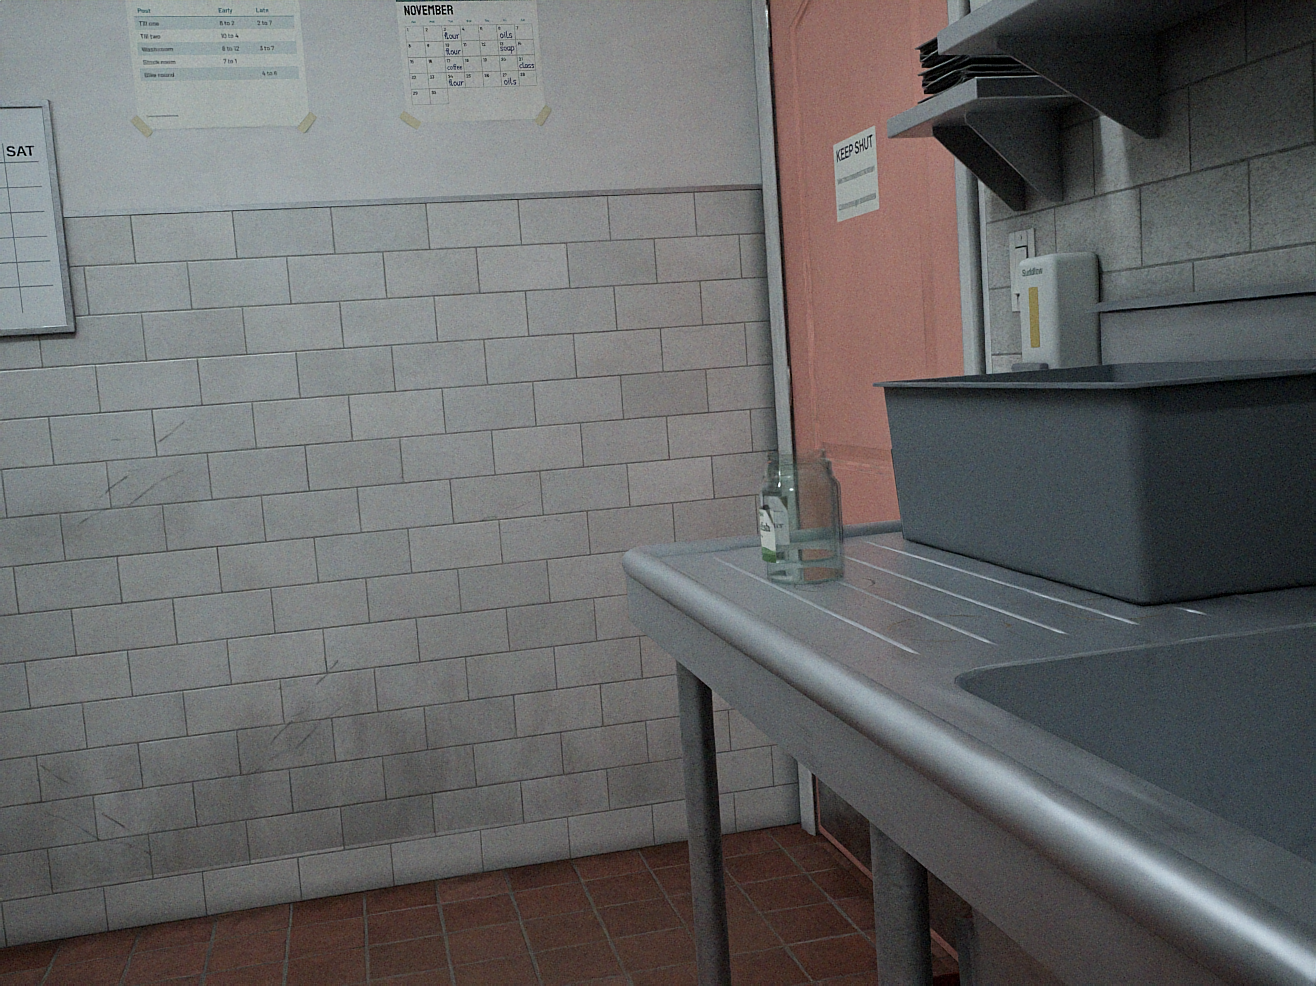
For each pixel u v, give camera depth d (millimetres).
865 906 2658
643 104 2922
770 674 1022
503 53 2841
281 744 2851
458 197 2840
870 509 2576
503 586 2935
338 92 2770
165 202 2709
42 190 2643
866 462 2597
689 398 2999
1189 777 960
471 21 2820
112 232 2687
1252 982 468
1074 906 600
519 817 2988
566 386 2931
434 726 2925
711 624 1152
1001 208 1954
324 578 2843
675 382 2989
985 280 2028
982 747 697
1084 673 936
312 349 2798
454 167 2838
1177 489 1062
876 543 1510
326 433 2819
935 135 1845
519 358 2902
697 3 2932
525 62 2854
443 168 2833
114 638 2753
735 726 3091
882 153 2369
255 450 2788
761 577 1339
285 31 2735
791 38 2768
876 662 951
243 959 2616
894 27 2273
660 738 3051
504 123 2855
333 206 2783
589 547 2974
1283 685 975
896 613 1119
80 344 2690
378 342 2828
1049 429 1169
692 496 3020
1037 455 1196
